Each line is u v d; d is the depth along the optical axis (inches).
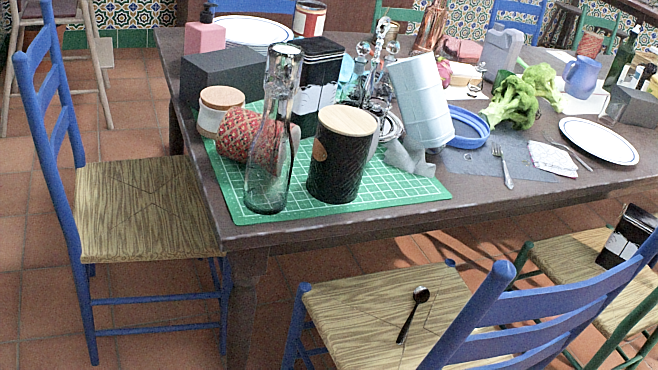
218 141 35.34
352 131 32.12
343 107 34.83
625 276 28.55
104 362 51.87
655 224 49.48
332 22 124.76
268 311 63.21
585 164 48.77
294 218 33.14
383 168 40.53
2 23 102.73
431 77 41.09
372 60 42.81
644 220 49.71
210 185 34.54
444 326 43.18
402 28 134.34
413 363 39.24
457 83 59.55
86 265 52.75
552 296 24.71
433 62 41.59
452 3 157.15
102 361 51.91
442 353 25.94
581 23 104.59
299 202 34.69
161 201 50.05
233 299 38.07
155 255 44.33
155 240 45.29
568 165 47.24
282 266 70.48
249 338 41.19
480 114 50.07
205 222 48.77
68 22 78.68
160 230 46.53
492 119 49.37
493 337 26.64
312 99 39.89
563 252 55.61
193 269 66.62
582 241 58.22
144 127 93.96
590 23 107.09
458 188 40.36
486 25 168.22
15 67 30.56
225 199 33.41
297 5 61.06
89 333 47.71
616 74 70.99
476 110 54.91
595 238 59.31
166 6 122.39
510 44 59.44
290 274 69.47
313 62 37.64
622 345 68.22
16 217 67.06
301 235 32.93
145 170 53.82
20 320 53.32
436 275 48.62
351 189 34.90
